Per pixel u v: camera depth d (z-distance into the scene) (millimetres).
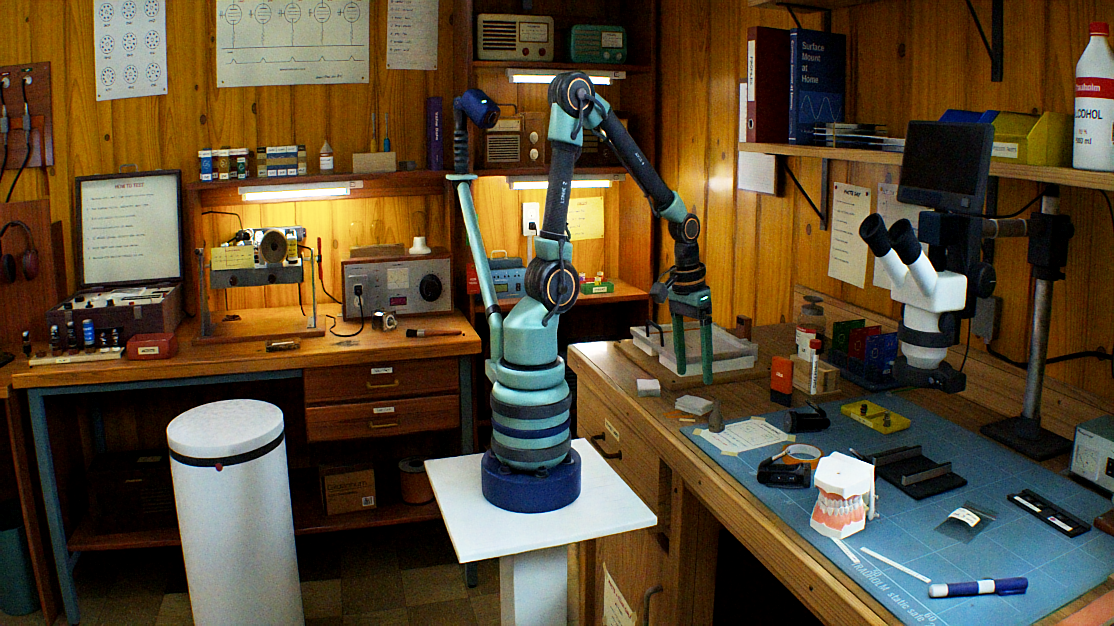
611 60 2797
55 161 2445
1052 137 1046
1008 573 792
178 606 2302
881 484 1049
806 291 1942
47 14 2351
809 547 902
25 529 2100
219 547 1805
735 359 1564
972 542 870
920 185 1037
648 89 2805
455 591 2514
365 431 2317
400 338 2369
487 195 3010
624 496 1209
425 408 2368
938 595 760
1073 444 1014
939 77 1439
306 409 2248
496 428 1183
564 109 1142
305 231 2798
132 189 2540
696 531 1319
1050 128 1042
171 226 2594
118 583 2383
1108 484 945
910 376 1019
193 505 1789
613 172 2786
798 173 1989
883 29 1599
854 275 1768
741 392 1472
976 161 932
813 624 1558
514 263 2838
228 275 2295
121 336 2213
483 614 2389
